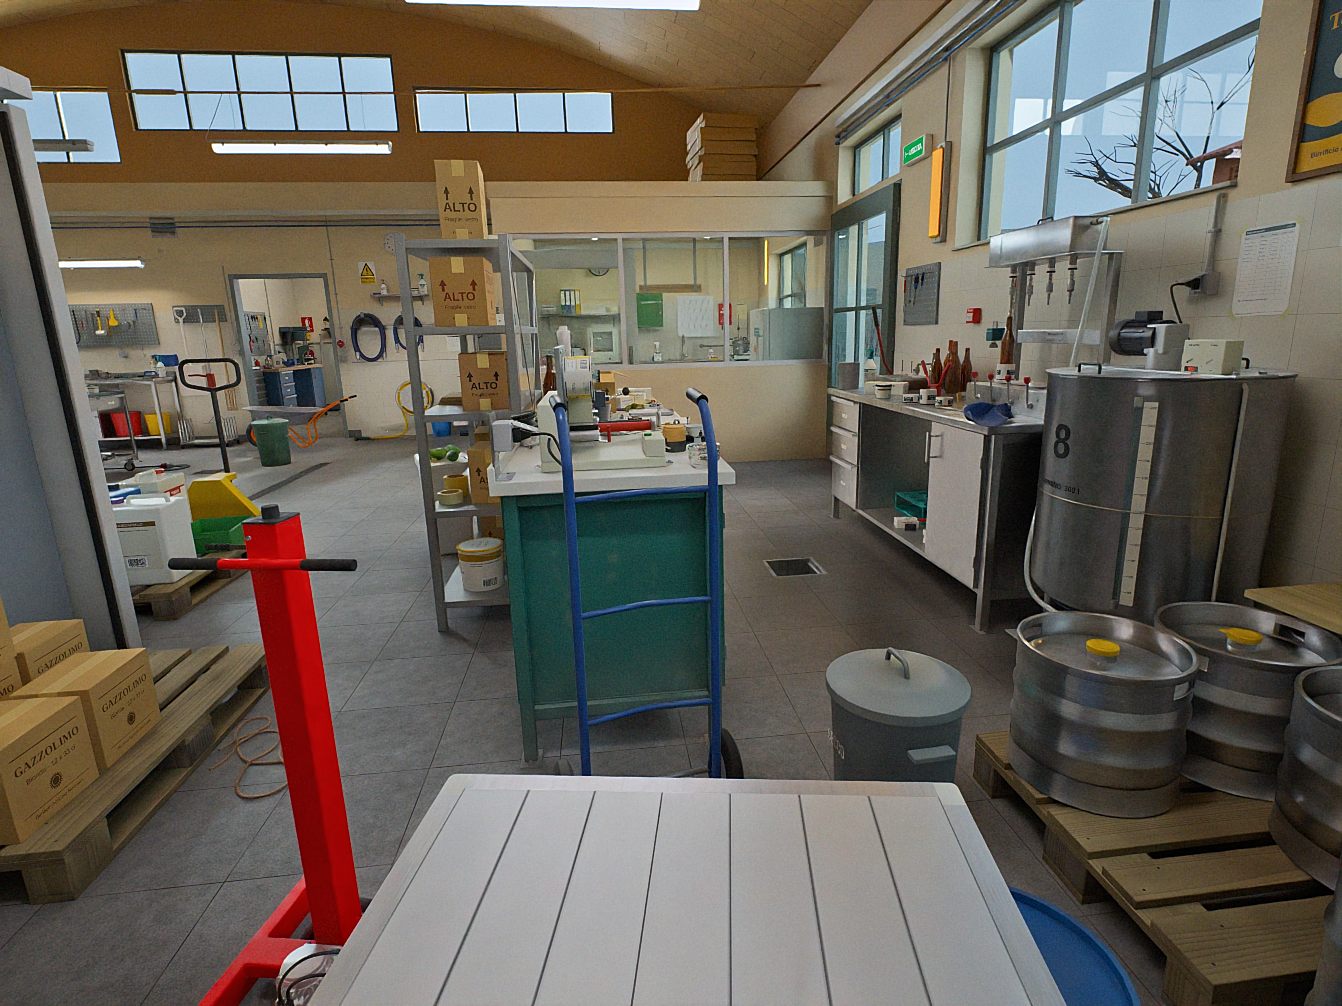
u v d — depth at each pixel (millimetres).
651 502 2063
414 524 4962
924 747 1554
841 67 6058
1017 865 1702
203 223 8688
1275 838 1557
